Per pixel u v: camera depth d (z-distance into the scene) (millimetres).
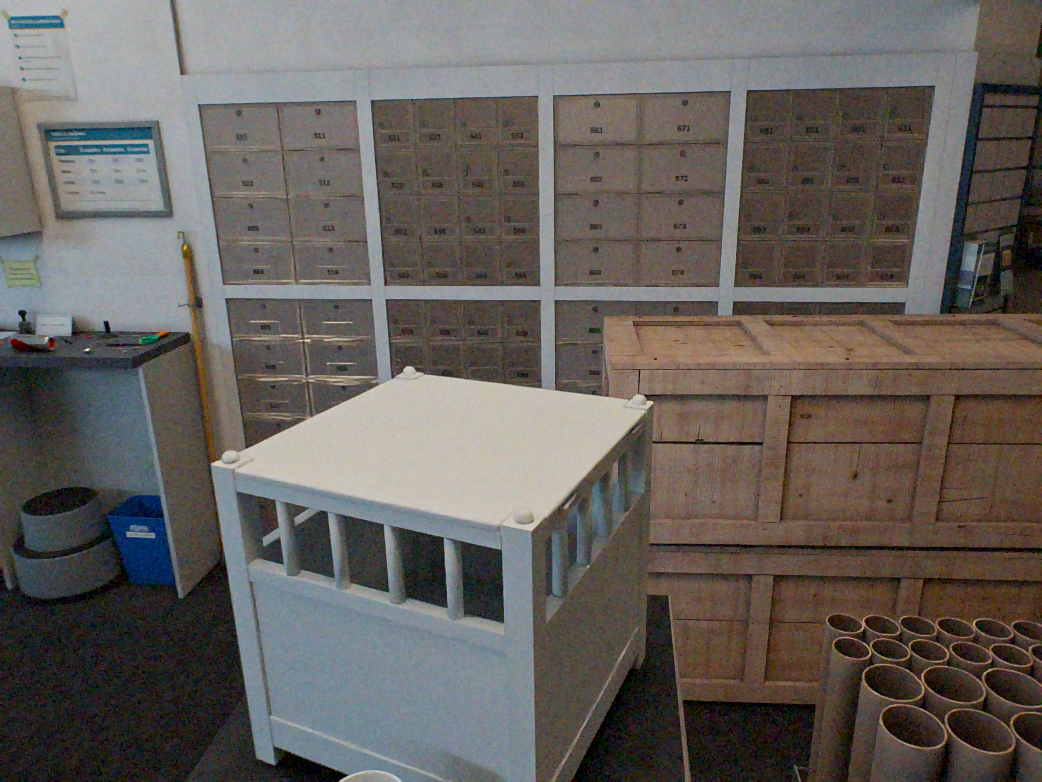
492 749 869
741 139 2618
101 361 2740
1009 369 2042
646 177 2700
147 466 3282
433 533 810
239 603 977
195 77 2771
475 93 2674
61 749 2319
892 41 2492
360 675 927
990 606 2286
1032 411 2088
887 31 2485
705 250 2753
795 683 2404
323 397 3108
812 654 2381
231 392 3141
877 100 2540
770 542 2232
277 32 2709
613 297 2836
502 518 782
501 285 2890
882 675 1131
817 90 2551
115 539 3171
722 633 2381
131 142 2866
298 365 3078
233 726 1118
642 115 2638
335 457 940
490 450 953
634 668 1222
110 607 3029
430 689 883
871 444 2143
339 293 2956
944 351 2208
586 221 2771
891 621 1229
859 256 2697
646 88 2604
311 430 1030
